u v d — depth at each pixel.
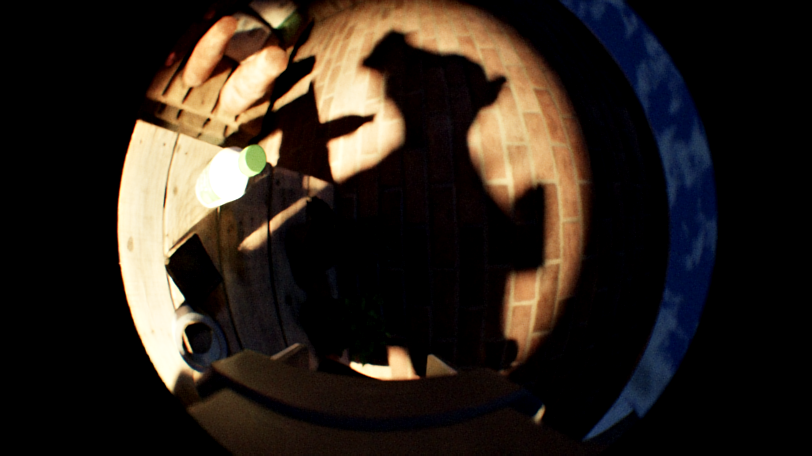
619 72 0.305
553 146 0.431
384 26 0.611
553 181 0.431
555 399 0.342
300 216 0.423
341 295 0.562
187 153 0.119
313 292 0.441
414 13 0.577
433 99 0.523
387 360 0.513
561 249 0.416
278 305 0.318
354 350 0.321
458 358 0.460
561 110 0.421
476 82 0.492
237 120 0.521
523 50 0.454
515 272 0.444
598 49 0.336
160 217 0.074
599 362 0.317
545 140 0.437
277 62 0.394
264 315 0.273
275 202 0.343
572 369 0.353
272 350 0.261
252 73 0.350
